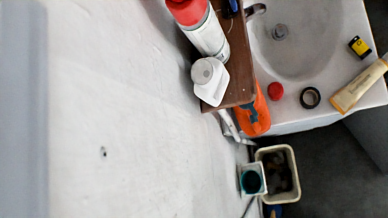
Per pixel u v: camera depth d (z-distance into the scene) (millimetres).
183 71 475
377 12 1400
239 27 539
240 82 522
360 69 709
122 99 258
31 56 146
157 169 306
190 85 504
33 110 141
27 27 148
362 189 1313
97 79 225
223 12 551
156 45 369
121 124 249
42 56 151
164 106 360
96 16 239
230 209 668
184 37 521
